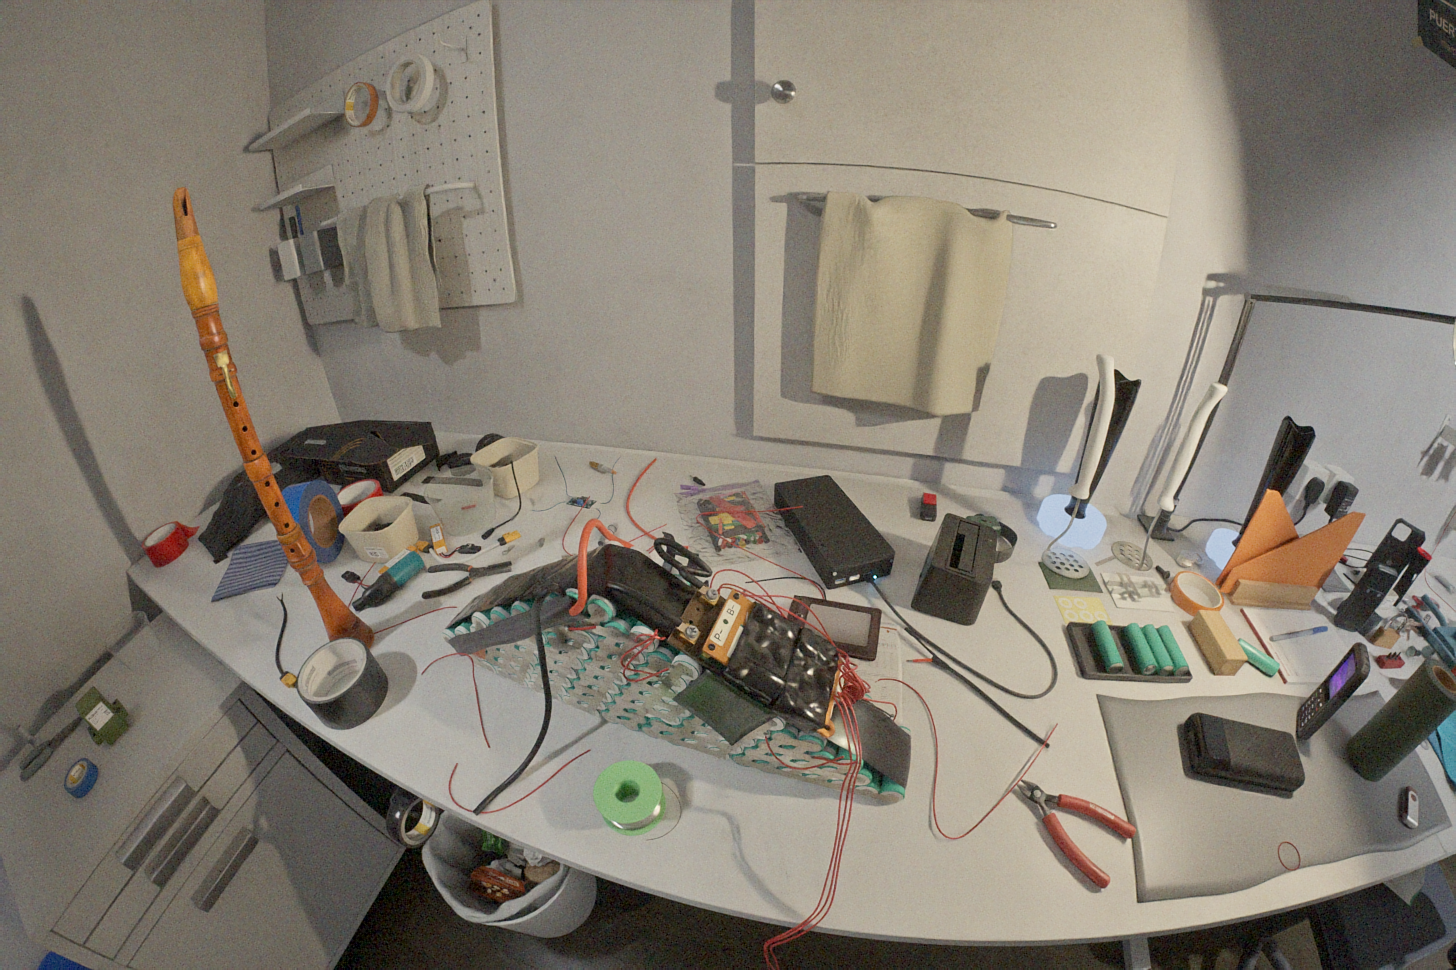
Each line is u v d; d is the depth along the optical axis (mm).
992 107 495
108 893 210
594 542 696
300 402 999
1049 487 782
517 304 841
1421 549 397
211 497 777
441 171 704
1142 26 363
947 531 589
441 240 779
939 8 439
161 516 653
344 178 737
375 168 717
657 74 584
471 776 384
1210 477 677
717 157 639
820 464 874
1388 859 170
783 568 627
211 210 637
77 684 435
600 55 577
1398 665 341
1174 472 536
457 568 631
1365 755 256
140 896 252
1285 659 417
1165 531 672
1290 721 347
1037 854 312
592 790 385
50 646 388
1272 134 373
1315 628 435
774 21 497
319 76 631
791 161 604
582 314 825
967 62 471
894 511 757
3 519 309
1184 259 526
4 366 287
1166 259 537
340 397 1092
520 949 710
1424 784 201
